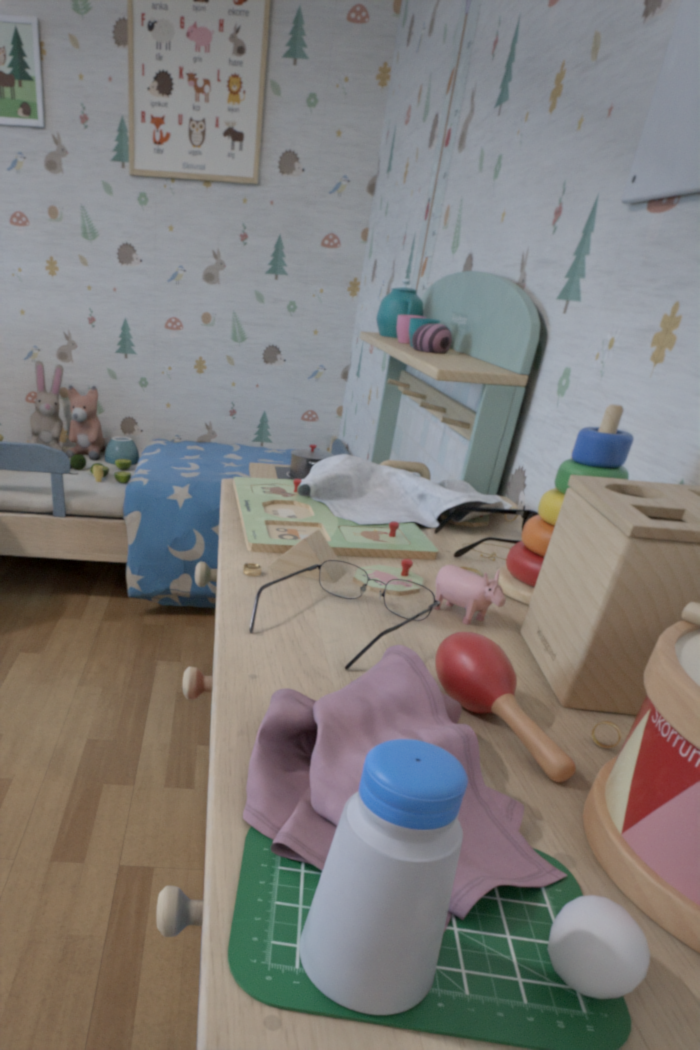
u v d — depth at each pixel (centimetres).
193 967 113.6
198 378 261.0
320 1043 28.9
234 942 32.7
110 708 177.6
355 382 242.8
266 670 55.6
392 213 200.7
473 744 40.2
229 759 45.3
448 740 40.1
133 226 235.7
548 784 45.0
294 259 240.0
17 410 268.4
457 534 88.8
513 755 47.6
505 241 116.7
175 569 214.6
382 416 170.1
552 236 99.7
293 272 242.1
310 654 58.4
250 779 41.3
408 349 126.5
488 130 127.5
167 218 234.4
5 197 232.0
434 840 26.1
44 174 228.5
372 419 212.1
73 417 245.9
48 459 203.8
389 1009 29.6
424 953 28.5
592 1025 30.1
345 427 257.5
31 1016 104.6
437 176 157.7
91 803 146.2
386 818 25.7
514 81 116.6
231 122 219.6
